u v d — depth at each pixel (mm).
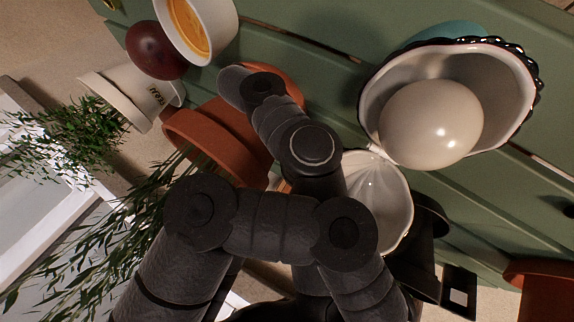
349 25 103
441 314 325
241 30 146
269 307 66
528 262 175
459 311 267
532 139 93
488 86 64
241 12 131
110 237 105
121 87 216
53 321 73
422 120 63
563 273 143
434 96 61
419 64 76
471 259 258
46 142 179
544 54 65
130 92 225
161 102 277
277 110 71
